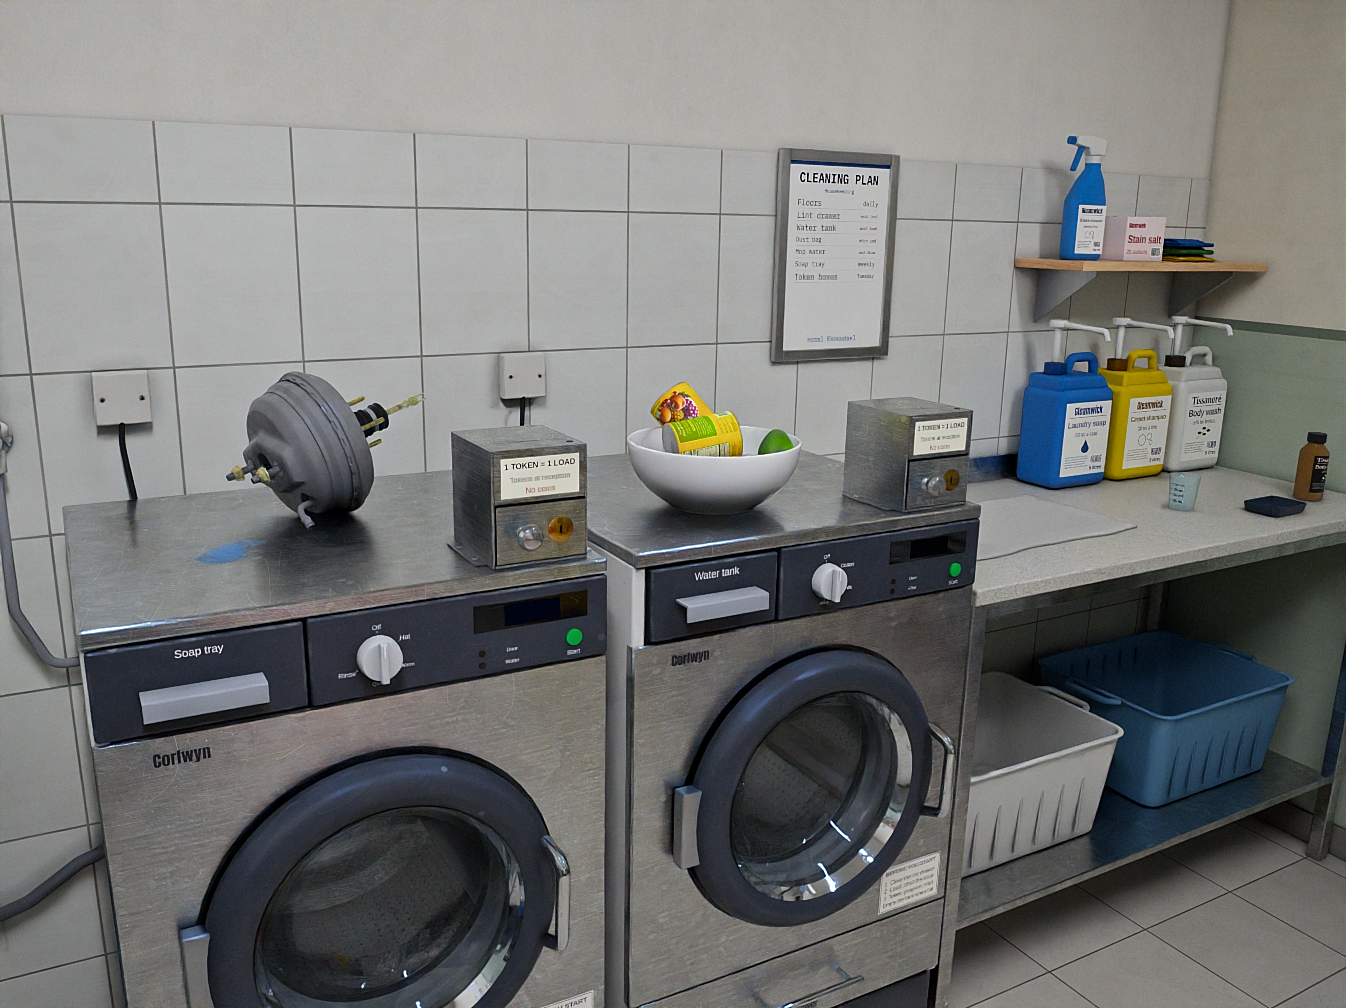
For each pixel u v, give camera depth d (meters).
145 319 1.713
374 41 1.792
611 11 1.974
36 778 1.784
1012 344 2.627
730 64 2.112
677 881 1.644
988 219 2.503
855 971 1.880
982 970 2.300
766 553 1.586
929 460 1.711
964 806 2.000
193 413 1.778
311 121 1.773
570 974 1.586
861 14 2.229
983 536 2.170
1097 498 2.515
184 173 1.693
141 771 1.228
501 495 1.377
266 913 1.303
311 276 1.820
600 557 1.457
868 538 1.670
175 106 1.673
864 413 1.766
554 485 1.410
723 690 1.605
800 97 2.203
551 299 2.034
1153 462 2.724
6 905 1.779
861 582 1.683
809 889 1.742
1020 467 2.647
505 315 1.998
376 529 1.566
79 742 1.804
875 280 2.377
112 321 1.691
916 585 1.741
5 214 1.591
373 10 1.780
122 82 1.632
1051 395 2.544
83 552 1.433
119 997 1.931
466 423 2.008
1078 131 2.589
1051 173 2.566
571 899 1.557
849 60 2.239
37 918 1.833
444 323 1.947
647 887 1.619
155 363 1.734
